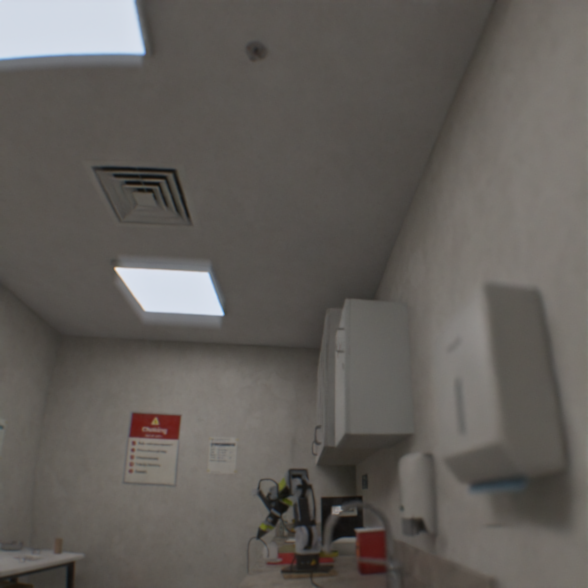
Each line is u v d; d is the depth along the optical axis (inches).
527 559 27.89
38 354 93.77
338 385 69.37
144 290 85.57
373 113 51.13
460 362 30.11
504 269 34.60
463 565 39.07
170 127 48.21
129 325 105.30
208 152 53.72
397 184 64.82
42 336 95.58
